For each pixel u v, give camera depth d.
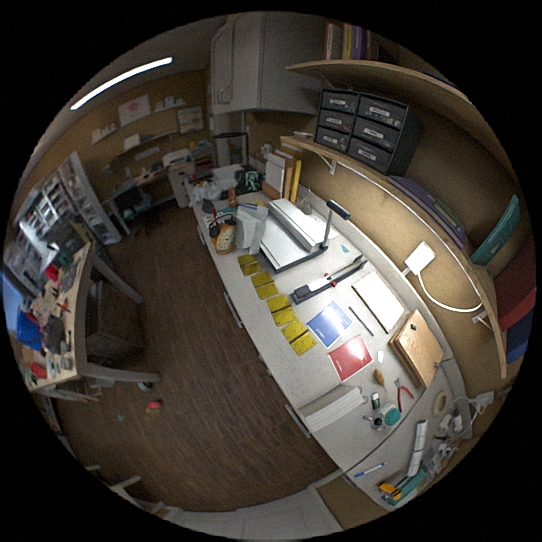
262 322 0.480
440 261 0.346
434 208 0.207
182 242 1.890
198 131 1.794
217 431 0.828
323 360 0.418
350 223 0.653
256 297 0.526
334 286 0.545
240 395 1.029
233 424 0.881
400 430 0.241
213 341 1.264
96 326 0.639
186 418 0.855
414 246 0.434
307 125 0.563
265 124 0.802
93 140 0.699
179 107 1.254
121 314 0.977
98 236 1.622
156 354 1.133
